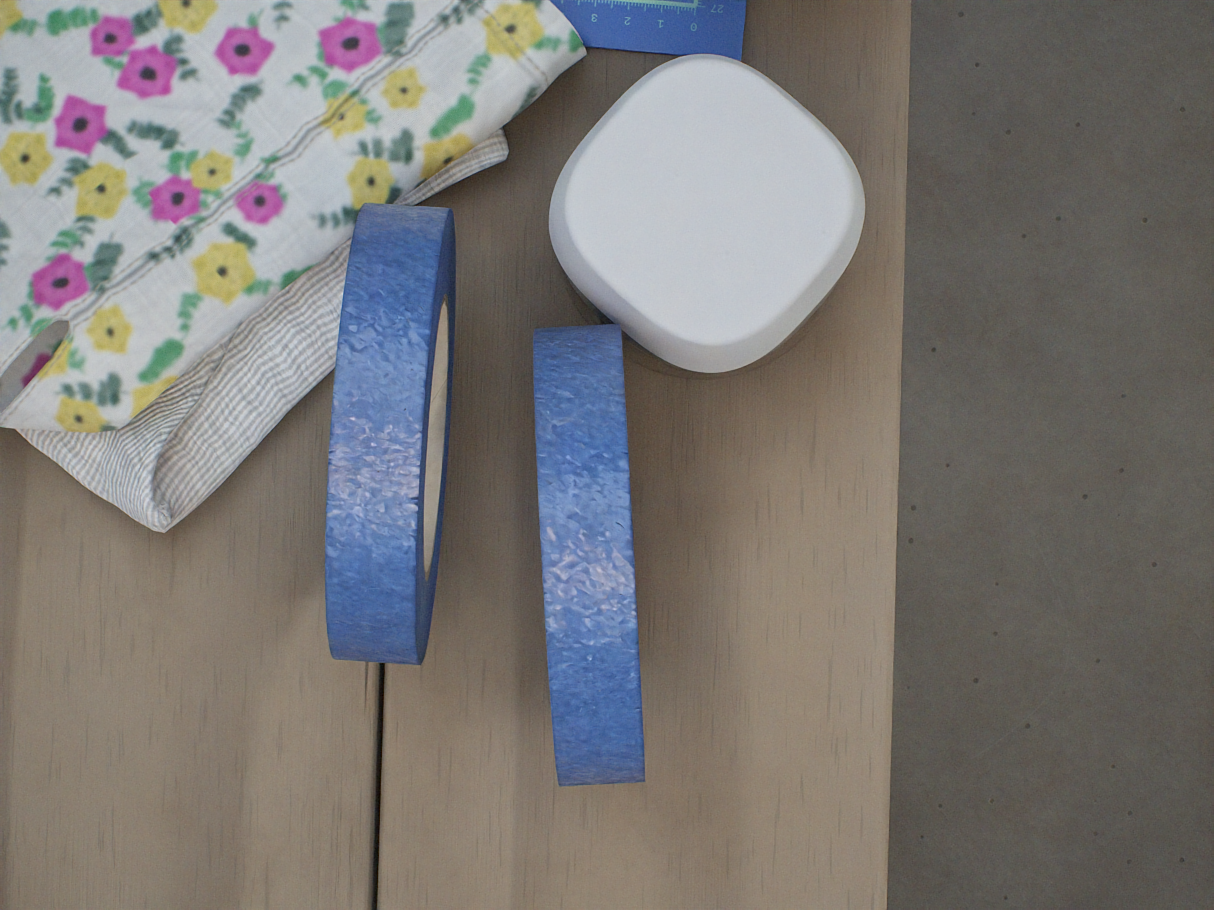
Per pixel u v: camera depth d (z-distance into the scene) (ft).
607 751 2.879
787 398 3.219
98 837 3.208
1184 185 5.659
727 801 3.205
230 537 3.217
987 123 5.664
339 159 3.129
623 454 2.812
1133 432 5.644
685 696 3.209
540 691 3.210
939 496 5.642
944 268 5.655
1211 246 5.655
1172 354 5.649
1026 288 5.654
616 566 2.791
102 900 3.205
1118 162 5.661
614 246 2.915
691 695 3.209
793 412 3.218
